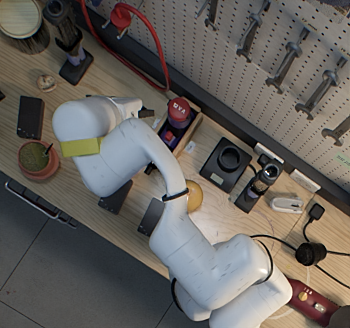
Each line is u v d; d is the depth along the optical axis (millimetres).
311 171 1618
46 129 1601
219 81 1440
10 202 2441
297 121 1374
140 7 1258
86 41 1606
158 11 1268
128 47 1528
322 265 1737
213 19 1051
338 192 1632
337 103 1156
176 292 1319
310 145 1471
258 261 1022
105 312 2520
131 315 2538
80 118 938
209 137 1669
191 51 1368
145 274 2539
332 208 1734
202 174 1648
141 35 1471
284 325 1727
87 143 952
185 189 1000
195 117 1617
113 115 1028
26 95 1589
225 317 1112
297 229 1720
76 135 948
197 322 2583
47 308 2483
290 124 1420
